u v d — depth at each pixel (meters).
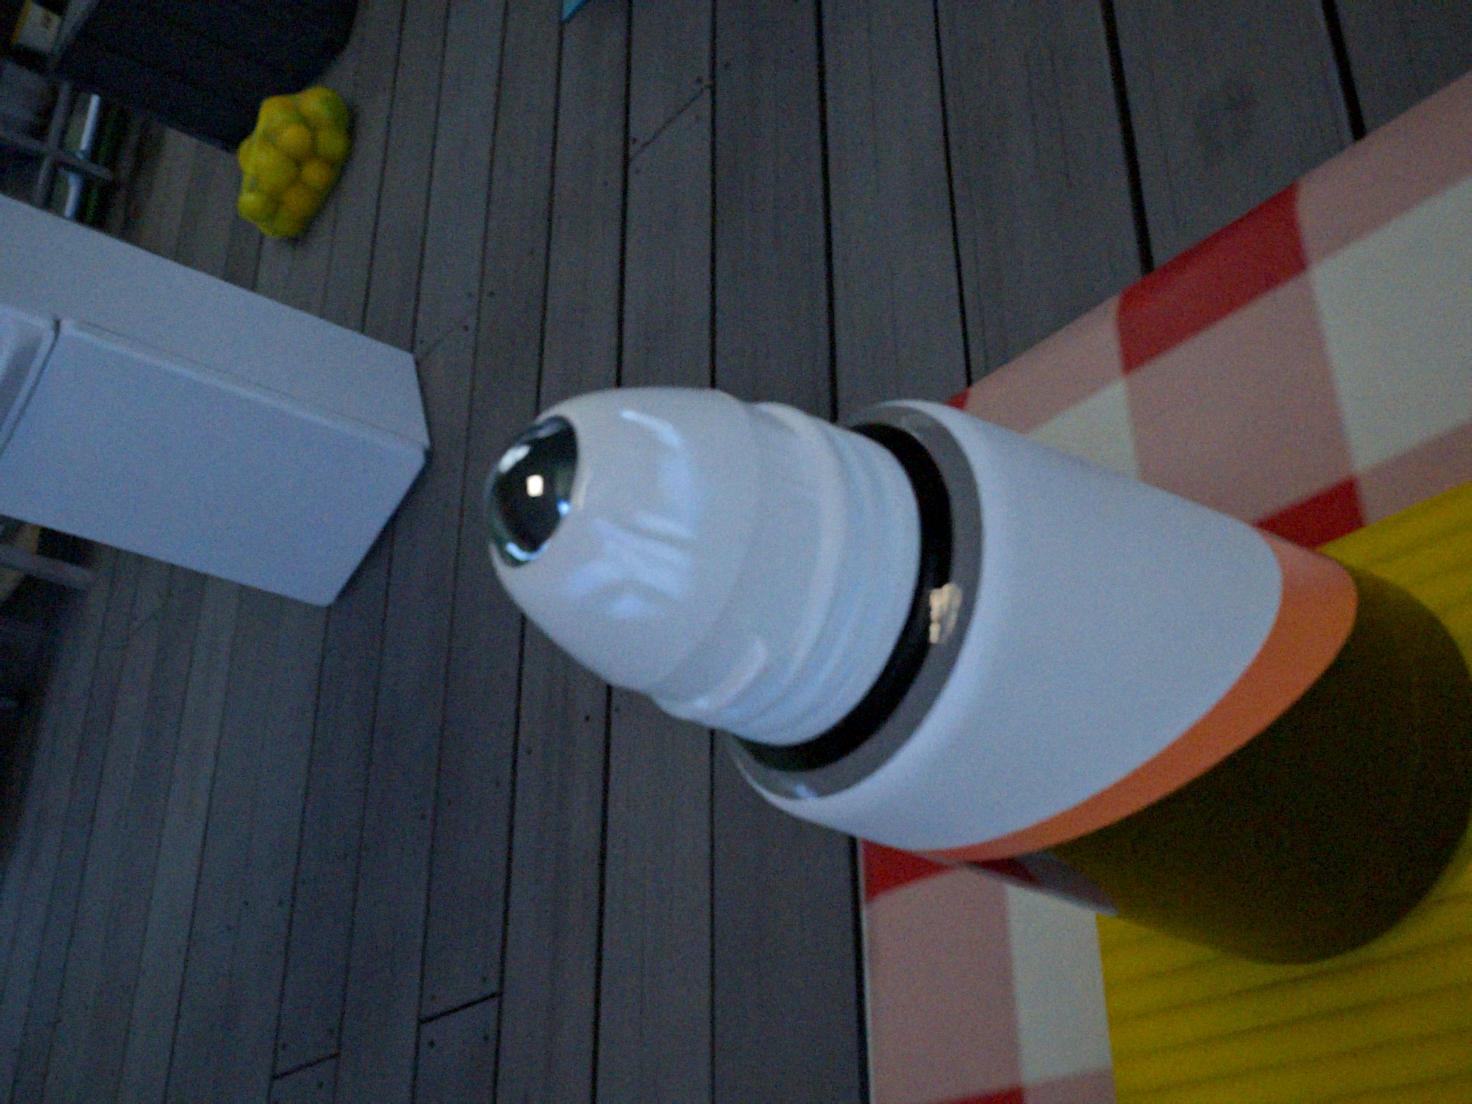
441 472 2.266
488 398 2.211
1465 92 0.165
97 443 2.137
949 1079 0.181
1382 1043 0.138
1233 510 0.173
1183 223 1.256
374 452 2.256
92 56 3.437
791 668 0.109
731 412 0.109
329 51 3.318
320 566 2.363
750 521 0.105
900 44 1.650
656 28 2.129
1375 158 0.171
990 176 1.466
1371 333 0.165
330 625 2.430
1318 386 0.168
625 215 2.057
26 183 4.611
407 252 2.639
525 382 2.131
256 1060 2.181
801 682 0.111
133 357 2.072
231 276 3.469
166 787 2.821
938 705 0.110
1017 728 0.112
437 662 2.095
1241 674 0.121
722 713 0.114
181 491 2.218
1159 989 0.157
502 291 2.281
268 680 2.575
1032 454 0.119
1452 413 0.155
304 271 3.061
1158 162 1.299
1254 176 1.212
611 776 1.682
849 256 1.611
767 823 1.449
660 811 1.592
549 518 0.104
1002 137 1.469
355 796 2.179
